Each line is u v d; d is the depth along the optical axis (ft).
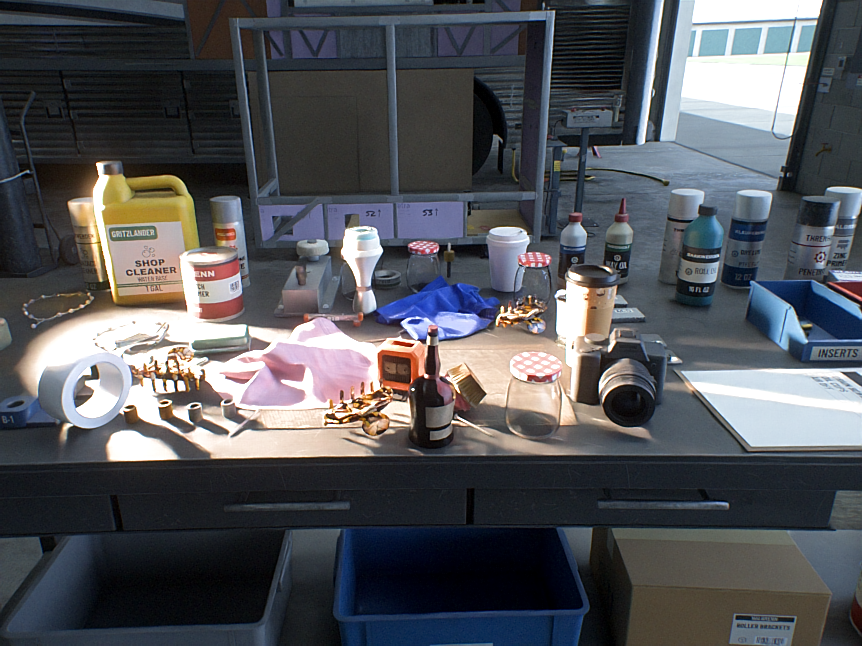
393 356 3.205
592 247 16.245
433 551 5.300
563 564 4.664
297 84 22.129
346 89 22.164
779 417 3.072
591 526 3.157
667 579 4.323
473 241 15.150
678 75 32.123
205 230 18.363
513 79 22.199
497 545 5.300
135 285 4.498
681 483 2.875
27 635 4.101
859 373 3.468
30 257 14.597
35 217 19.980
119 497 3.101
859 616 4.852
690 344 3.846
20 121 14.038
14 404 3.177
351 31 21.844
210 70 22.228
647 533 4.712
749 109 46.806
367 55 22.110
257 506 2.951
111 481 2.880
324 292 4.619
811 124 20.779
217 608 5.066
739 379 3.413
